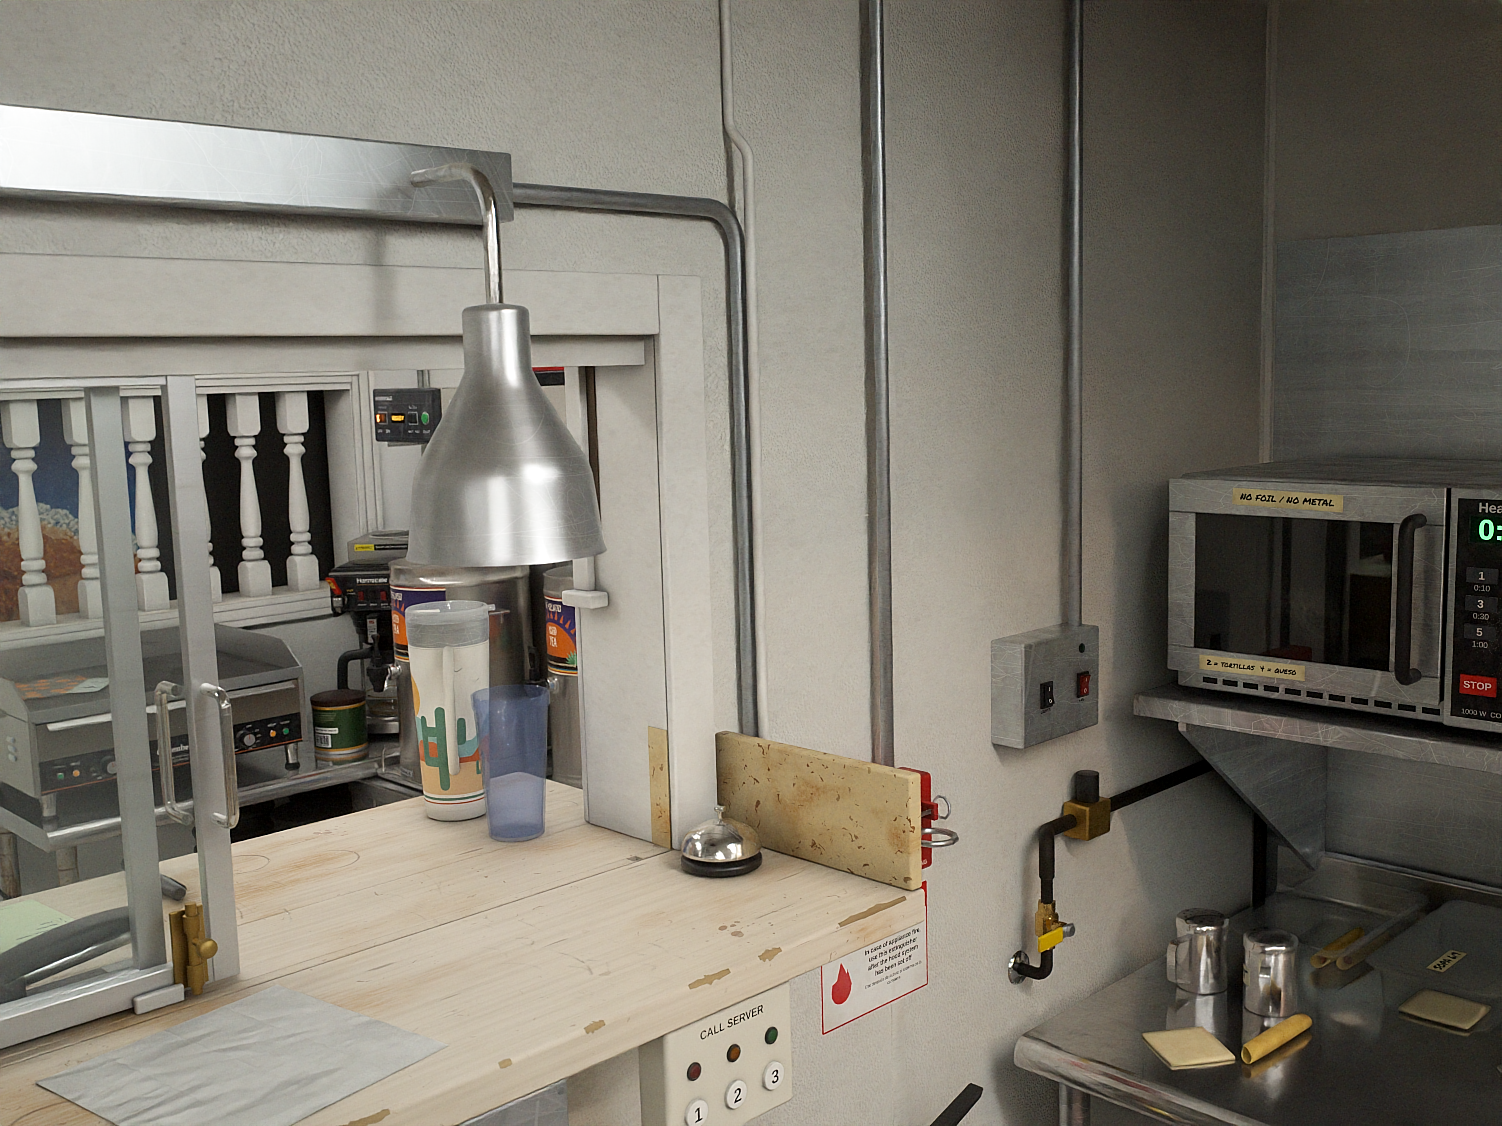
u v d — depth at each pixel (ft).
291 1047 3.726
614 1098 5.102
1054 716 6.512
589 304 4.728
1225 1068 6.135
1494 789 7.366
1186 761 7.708
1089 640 6.662
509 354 3.884
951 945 6.396
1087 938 7.164
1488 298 7.128
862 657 5.839
